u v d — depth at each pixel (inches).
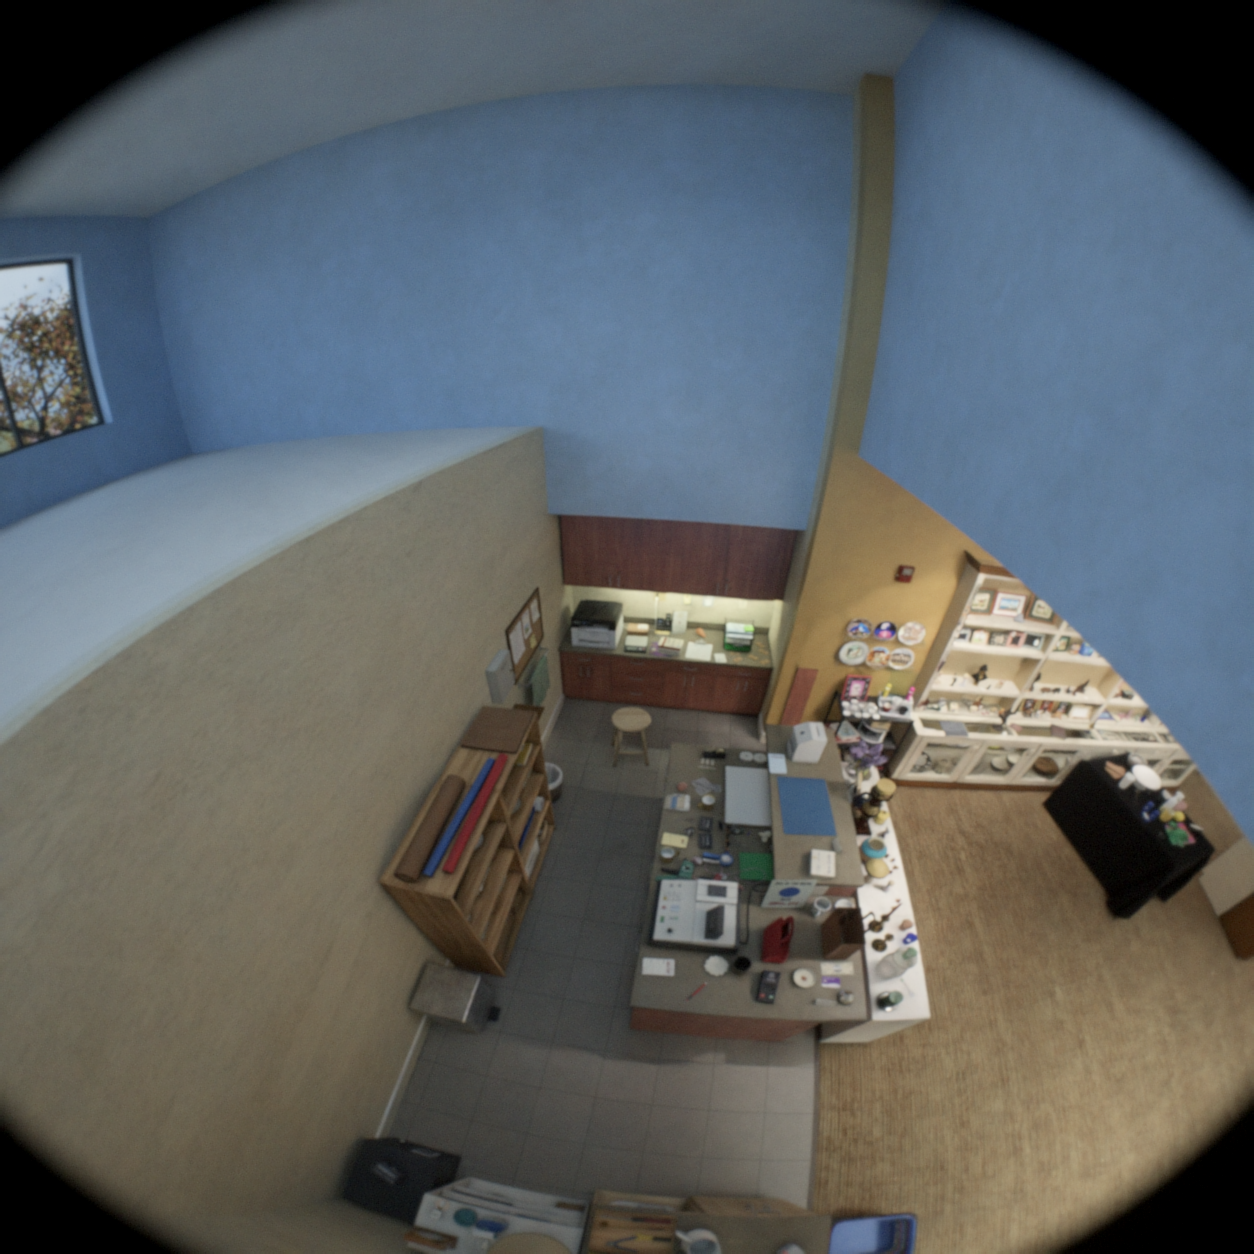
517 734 106.19
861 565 129.97
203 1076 33.96
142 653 34.99
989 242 44.45
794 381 114.39
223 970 41.59
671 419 126.46
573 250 100.71
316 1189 43.68
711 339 111.20
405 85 60.08
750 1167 64.67
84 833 28.63
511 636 130.96
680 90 68.63
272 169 85.01
